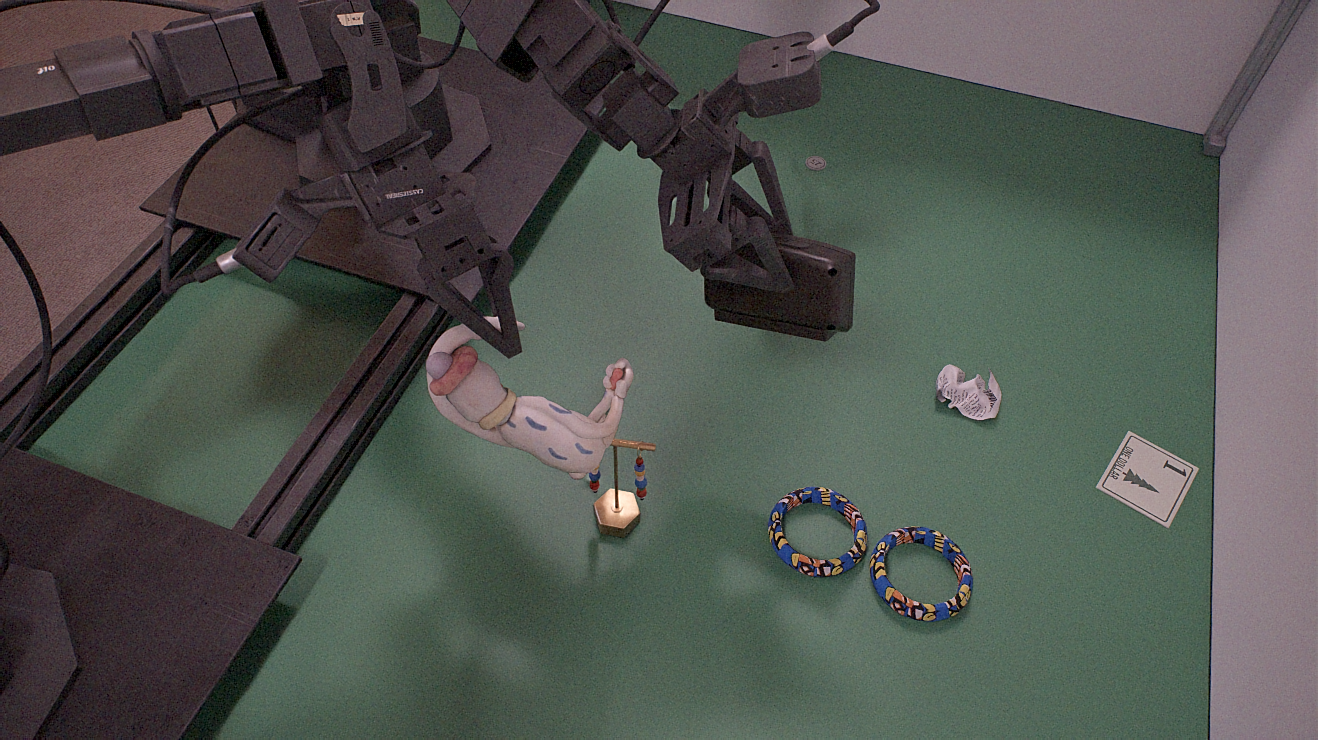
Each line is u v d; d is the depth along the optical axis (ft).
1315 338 2.471
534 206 3.292
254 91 1.585
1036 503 2.782
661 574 2.622
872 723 2.385
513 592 2.581
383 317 3.172
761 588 2.602
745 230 2.067
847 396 3.007
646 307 3.221
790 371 3.064
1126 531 2.731
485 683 2.428
